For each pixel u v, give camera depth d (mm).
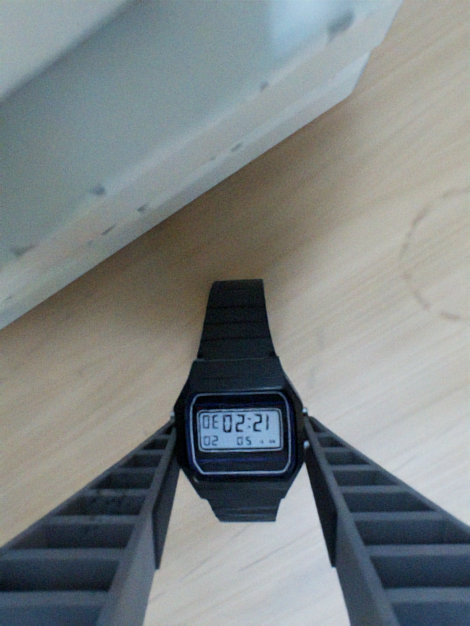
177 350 179
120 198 114
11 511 192
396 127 164
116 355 181
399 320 171
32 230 109
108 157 105
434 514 83
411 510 90
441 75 161
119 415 184
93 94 104
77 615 63
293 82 110
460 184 164
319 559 183
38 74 97
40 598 64
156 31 101
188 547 187
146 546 81
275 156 168
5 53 83
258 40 100
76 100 105
